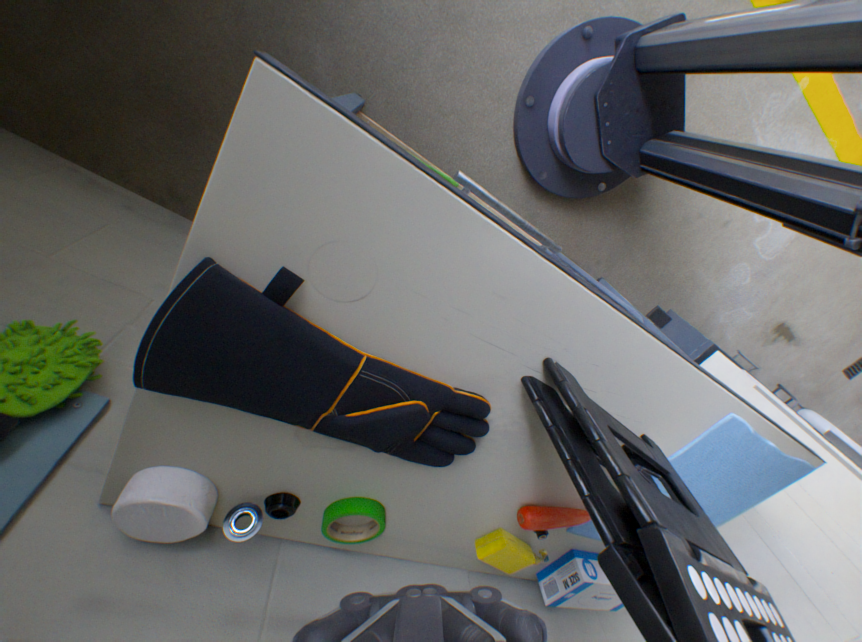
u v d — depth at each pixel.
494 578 0.789
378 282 0.356
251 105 0.261
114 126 0.938
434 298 0.374
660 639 0.237
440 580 0.710
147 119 0.941
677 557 0.260
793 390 2.050
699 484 0.680
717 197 0.804
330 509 0.545
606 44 0.952
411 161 0.299
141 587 0.453
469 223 0.335
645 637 0.243
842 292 1.662
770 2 0.981
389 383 0.400
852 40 0.456
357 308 0.369
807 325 1.755
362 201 0.311
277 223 0.311
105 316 0.699
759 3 0.979
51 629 0.382
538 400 0.421
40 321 0.617
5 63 0.832
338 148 0.285
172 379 0.352
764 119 1.163
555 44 0.937
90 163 0.976
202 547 0.524
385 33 0.913
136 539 0.485
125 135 0.953
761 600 0.360
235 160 0.279
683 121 0.984
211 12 0.842
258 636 0.487
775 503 1.026
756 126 1.173
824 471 0.970
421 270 0.355
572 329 0.424
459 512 0.619
